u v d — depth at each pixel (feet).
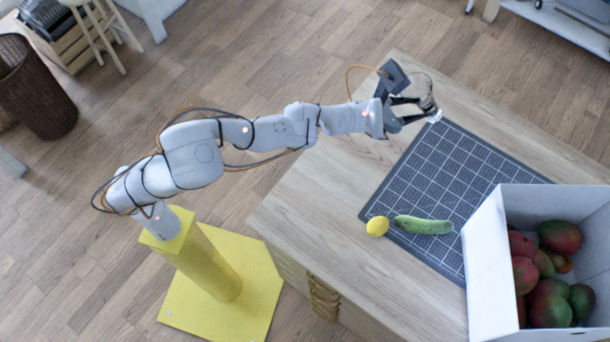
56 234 7.439
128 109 8.521
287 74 8.707
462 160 4.447
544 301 3.150
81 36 8.762
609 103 8.135
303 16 9.373
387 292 3.923
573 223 3.867
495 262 3.214
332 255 4.094
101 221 7.515
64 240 7.385
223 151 8.013
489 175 4.362
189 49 9.114
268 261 7.058
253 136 2.708
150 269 7.113
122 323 6.742
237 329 6.613
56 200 7.727
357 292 3.936
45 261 7.229
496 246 3.194
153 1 8.971
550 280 3.411
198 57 9.006
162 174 2.672
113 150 8.129
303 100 8.421
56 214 7.606
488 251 3.364
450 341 3.711
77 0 7.098
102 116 8.481
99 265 7.170
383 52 8.853
